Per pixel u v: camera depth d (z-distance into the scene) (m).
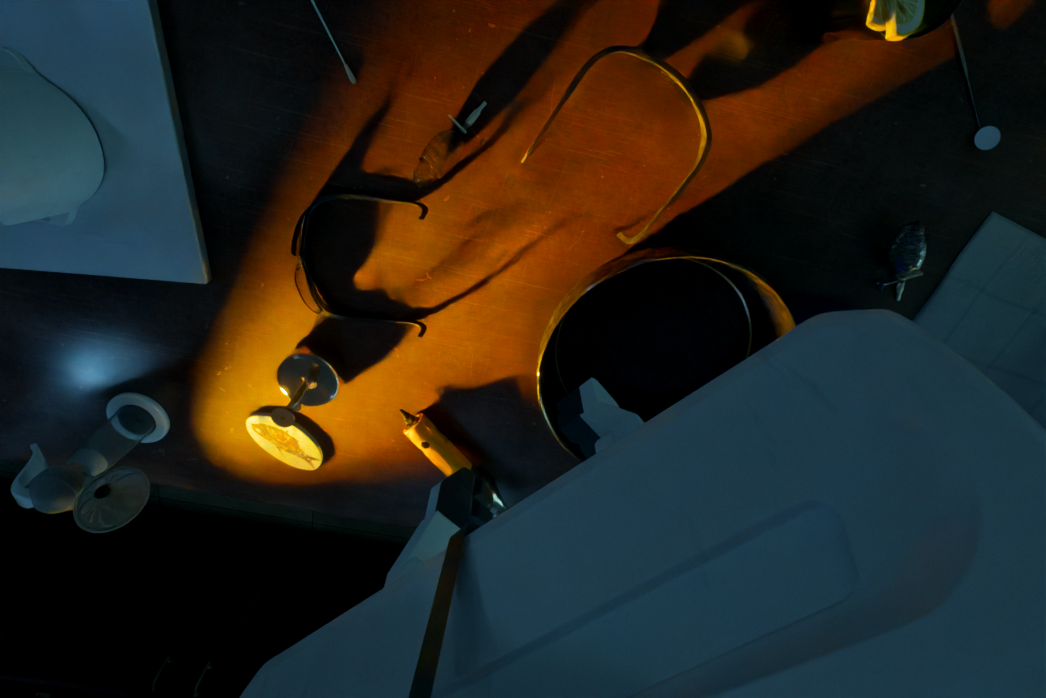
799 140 0.604
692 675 0.070
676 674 0.075
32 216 0.572
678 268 0.672
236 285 0.691
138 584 1.729
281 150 0.612
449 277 0.684
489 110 0.591
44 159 0.537
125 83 0.564
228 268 0.680
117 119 0.581
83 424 0.798
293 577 1.876
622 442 0.116
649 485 0.101
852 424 0.080
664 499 0.096
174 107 0.583
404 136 0.604
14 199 0.529
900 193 0.631
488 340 0.727
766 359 0.103
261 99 0.587
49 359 0.745
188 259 0.656
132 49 0.549
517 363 0.744
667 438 0.106
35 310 0.709
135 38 0.544
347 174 0.624
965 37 0.555
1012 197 0.633
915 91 0.580
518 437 0.805
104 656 1.527
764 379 0.100
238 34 0.558
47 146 0.539
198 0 0.544
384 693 0.111
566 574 0.099
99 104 0.574
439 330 0.720
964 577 0.052
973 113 0.590
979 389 0.068
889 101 0.584
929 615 0.051
